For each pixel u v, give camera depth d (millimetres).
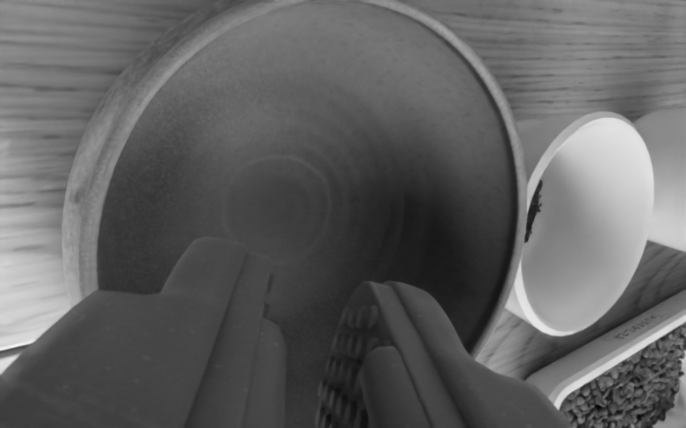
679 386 371
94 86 133
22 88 125
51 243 135
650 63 274
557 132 145
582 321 172
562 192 209
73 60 129
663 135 224
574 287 190
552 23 225
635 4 256
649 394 335
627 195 185
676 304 321
